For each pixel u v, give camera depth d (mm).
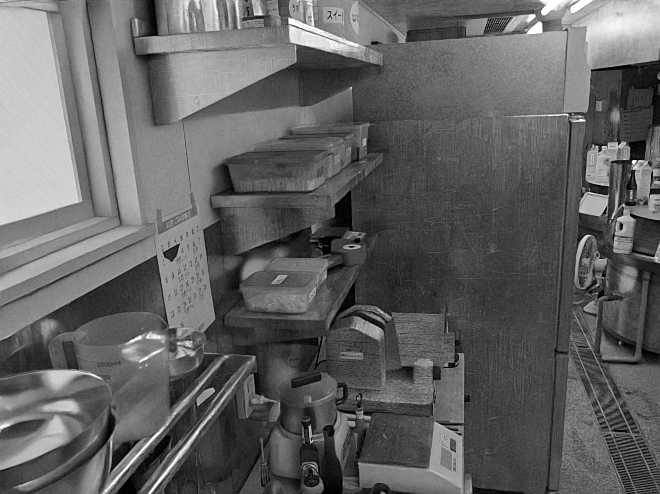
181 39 1009
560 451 2400
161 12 1044
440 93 2103
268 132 1755
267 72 1030
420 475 1466
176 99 1084
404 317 1939
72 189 1006
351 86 2055
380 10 3698
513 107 2058
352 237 2090
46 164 942
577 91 1993
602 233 4239
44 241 884
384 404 1841
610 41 3817
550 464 2428
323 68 2019
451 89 2090
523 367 2315
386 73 2127
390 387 1919
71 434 670
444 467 1491
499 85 2049
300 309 1419
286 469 1566
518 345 2295
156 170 1119
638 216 3739
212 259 1372
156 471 672
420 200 2225
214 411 800
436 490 1468
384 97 2153
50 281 804
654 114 5721
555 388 2330
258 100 1666
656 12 2902
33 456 651
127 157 1028
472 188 2167
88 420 670
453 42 2045
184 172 1231
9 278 769
